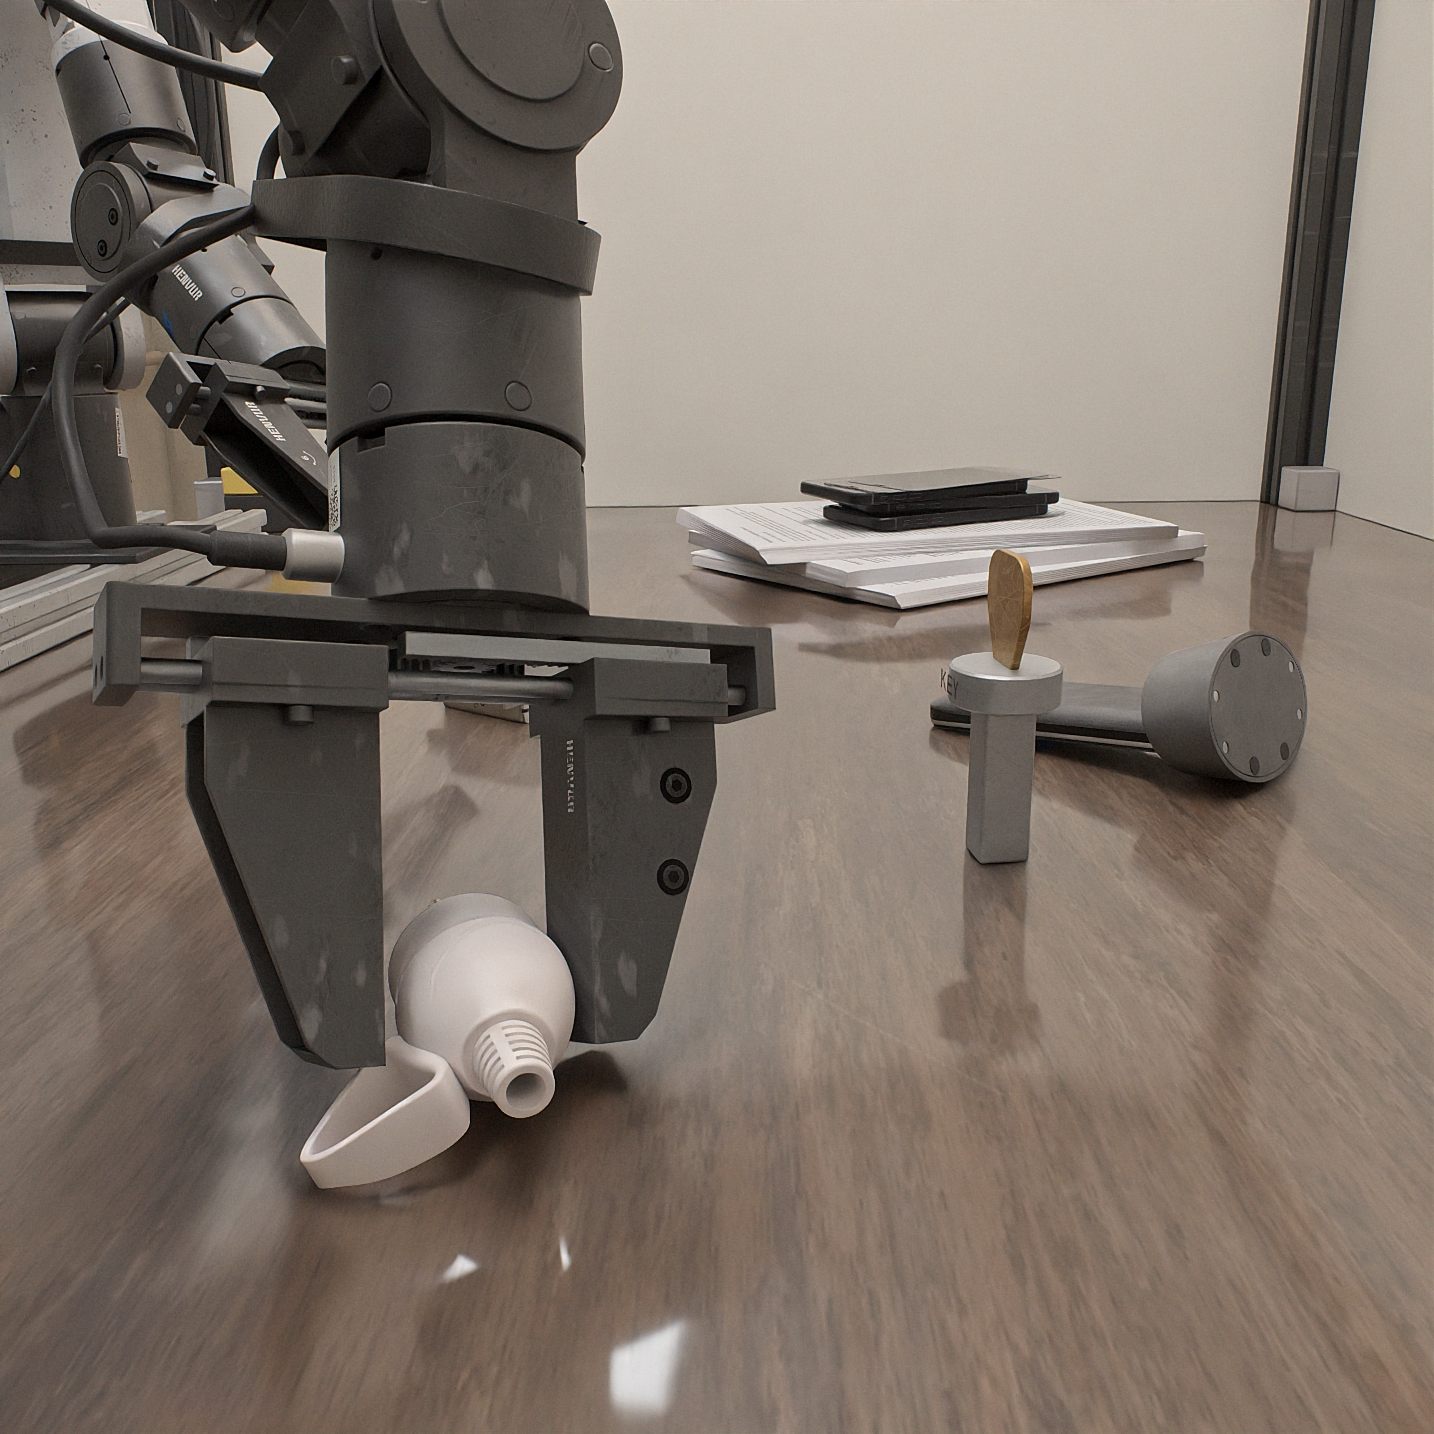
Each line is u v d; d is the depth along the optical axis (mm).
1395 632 733
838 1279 240
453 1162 275
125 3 696
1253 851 432
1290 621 763
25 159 790
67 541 839
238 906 283
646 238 1226
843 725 574
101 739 568
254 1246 251
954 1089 300
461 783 507
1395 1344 223
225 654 261
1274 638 503
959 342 1245
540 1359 222
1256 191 1204
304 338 651
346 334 294
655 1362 221
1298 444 1234
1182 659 491
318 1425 210
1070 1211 258
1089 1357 221
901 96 1188
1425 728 560
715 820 465
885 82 1185
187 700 284
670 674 309
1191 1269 242
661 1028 327
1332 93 1144
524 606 297
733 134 1200
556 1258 247
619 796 306
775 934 377
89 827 466
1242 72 1177
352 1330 229
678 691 310
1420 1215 255
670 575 930
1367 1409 210
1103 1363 220
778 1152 277
